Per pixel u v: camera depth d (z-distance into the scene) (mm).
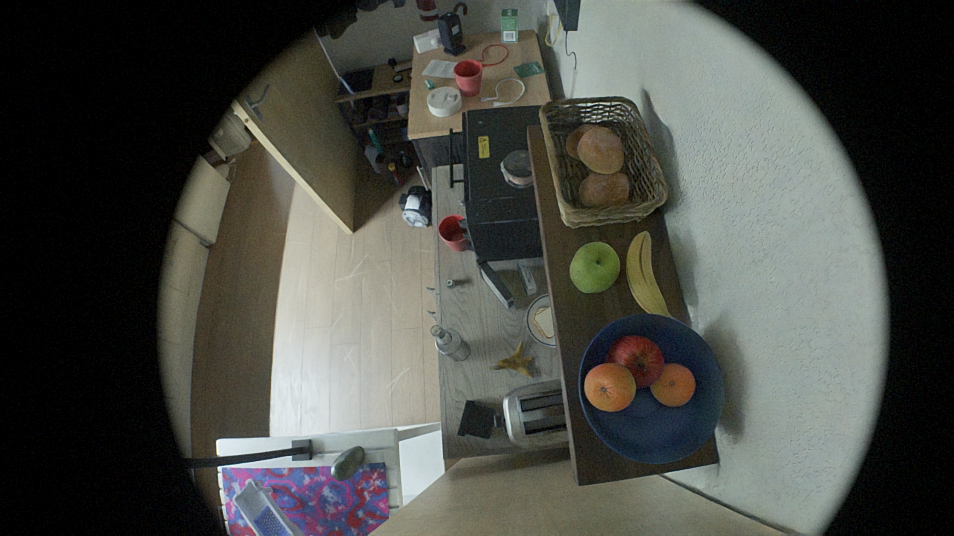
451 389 1009
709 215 425
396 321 1893
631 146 561
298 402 1767
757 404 366
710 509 412
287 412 1751
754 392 371
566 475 760
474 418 947
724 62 328
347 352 1845
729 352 416
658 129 526
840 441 245
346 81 1823
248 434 1713
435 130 1090
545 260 553
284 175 2184
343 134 1989
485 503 595
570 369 487
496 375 1020
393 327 1884
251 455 643
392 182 2148
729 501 428
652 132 549
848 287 232
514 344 1046
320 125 1685
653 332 468
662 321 443
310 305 1919
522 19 1720
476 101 1127
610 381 379
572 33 929
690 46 384
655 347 417
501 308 1078
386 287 1949
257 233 2057
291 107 1386
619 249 539
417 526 489
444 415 990
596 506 507
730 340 412
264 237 2048
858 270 219
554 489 646
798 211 277
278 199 2128
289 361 1828
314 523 792
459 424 982
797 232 283
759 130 305
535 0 1445
